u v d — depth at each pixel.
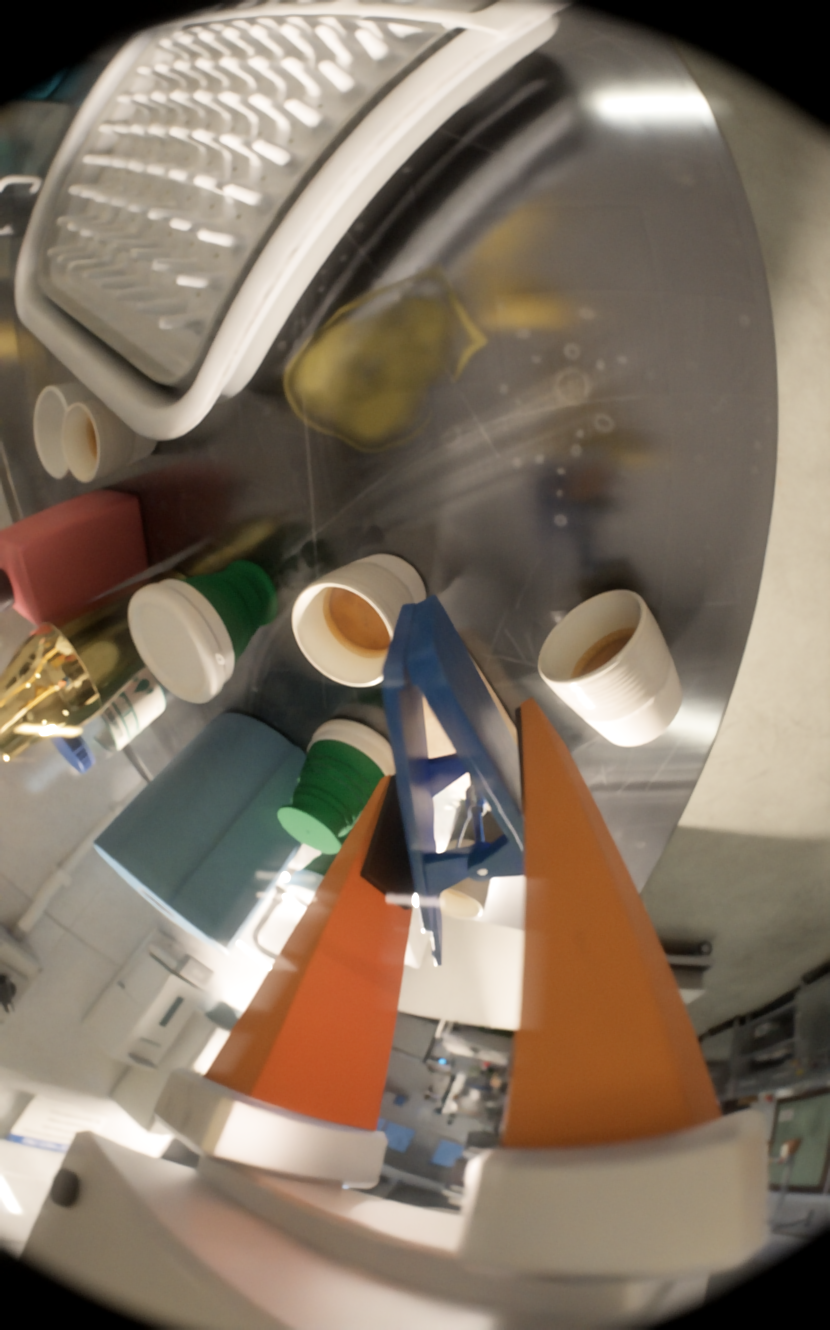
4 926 0.321
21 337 0.235
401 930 0.077
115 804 0.516
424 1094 4.897
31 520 0.247
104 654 0.251
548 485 0.189
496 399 0.173
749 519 0.150
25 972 0.299
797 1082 0.944
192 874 0.285
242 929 0.319
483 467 0.197
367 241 0.137
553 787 0.058
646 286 0.109
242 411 0.225
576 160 0.075
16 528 0.233
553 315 0.137
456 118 0.073
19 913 0.355
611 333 0.132
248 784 0.356
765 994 1.895
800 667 0.852
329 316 0.171
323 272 0.155
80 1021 0.398
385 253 0.140
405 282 0.149
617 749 0.261
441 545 0.232
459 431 0.190
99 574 0.293
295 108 0.052
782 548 0.733
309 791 0.307
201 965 0.563
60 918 0.417
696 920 1.645
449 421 0.189
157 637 0.248
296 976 0.056
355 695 0.332
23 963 0.300
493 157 0.087
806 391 0.494
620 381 0.144
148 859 0.274
